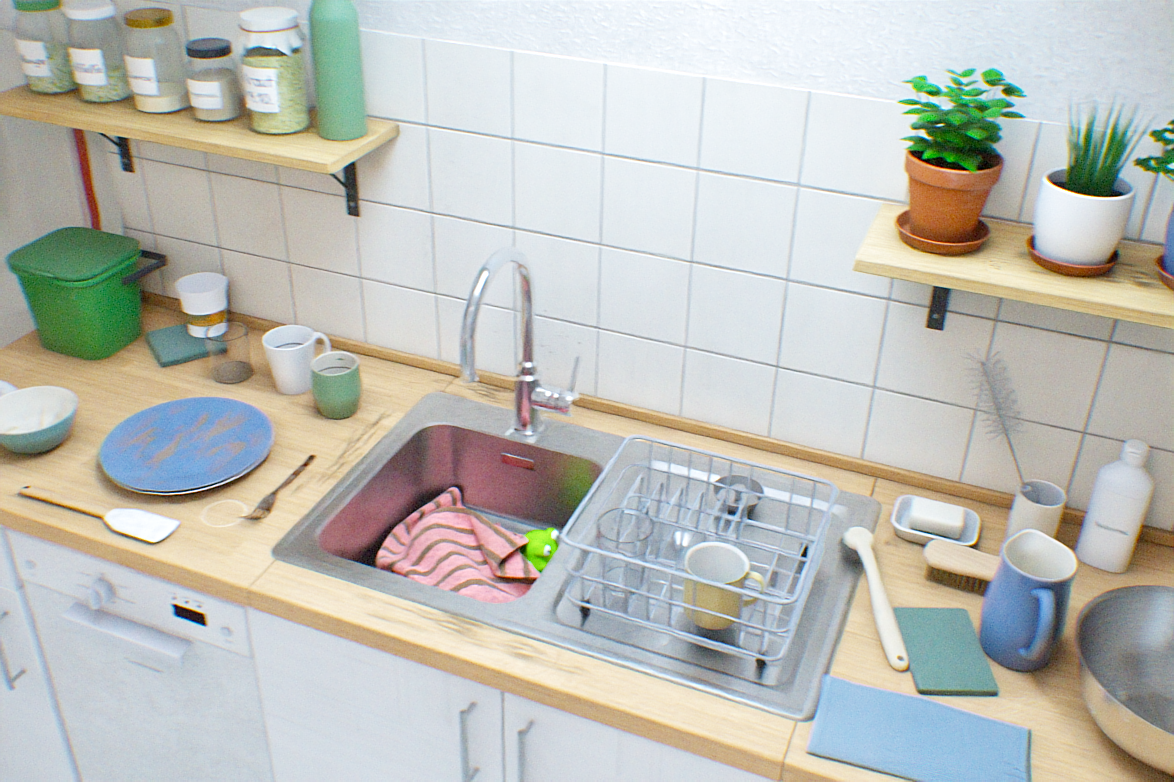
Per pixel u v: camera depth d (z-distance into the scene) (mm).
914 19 1501
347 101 1757
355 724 1662
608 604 1533
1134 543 1611
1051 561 1468
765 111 1628
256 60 1743
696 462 1844
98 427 1901
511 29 1725
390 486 1863
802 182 1656
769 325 1784
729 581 1538
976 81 1459
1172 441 1626
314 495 1755
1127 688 1438
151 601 1720
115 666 1850
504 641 1498
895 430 1785
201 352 2090
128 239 2099
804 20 1555
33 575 1810
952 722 1386
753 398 1856
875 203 1630
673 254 1790
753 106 1632
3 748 2112
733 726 1384
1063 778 1327
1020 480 1744
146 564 1640
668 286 1820
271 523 1696
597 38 1680
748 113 1639
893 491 1792
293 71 1766
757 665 1472
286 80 1764
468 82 1787
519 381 1854
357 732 1669
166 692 1828
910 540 1684
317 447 1864
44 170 2222
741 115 1644
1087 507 1722
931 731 1375
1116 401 1630
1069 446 1688
